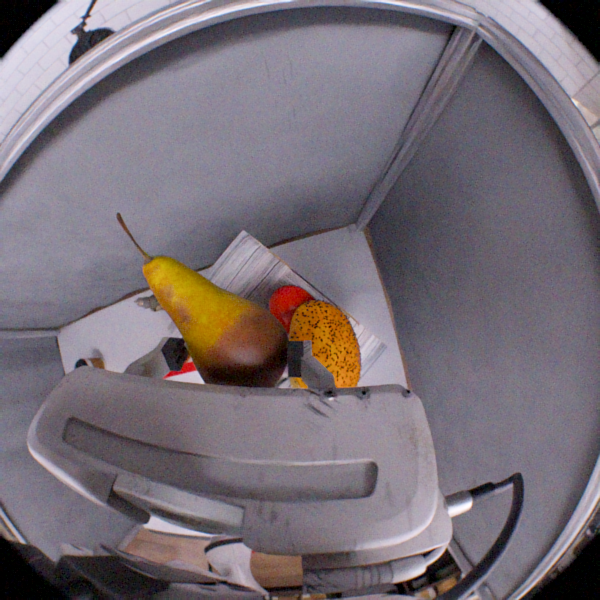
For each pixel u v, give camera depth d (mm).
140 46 64
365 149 289
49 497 281
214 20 67
